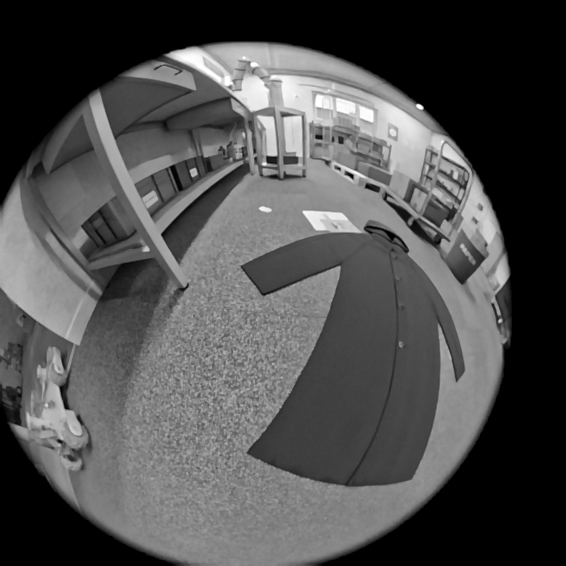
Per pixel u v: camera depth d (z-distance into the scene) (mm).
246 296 459
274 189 952
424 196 353
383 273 426
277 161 949
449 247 490
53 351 344
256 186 1037
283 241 575
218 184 1248
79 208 333
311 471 187
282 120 727
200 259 582
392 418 198
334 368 310
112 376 367
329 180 1128
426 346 256
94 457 173
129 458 215
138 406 314
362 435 205
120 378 362
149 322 460
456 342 194
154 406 316
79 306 469
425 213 437
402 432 162
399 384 237
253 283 481
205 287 500
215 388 334
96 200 418
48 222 171
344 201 790
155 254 361
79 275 456
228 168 881
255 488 185
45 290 254
